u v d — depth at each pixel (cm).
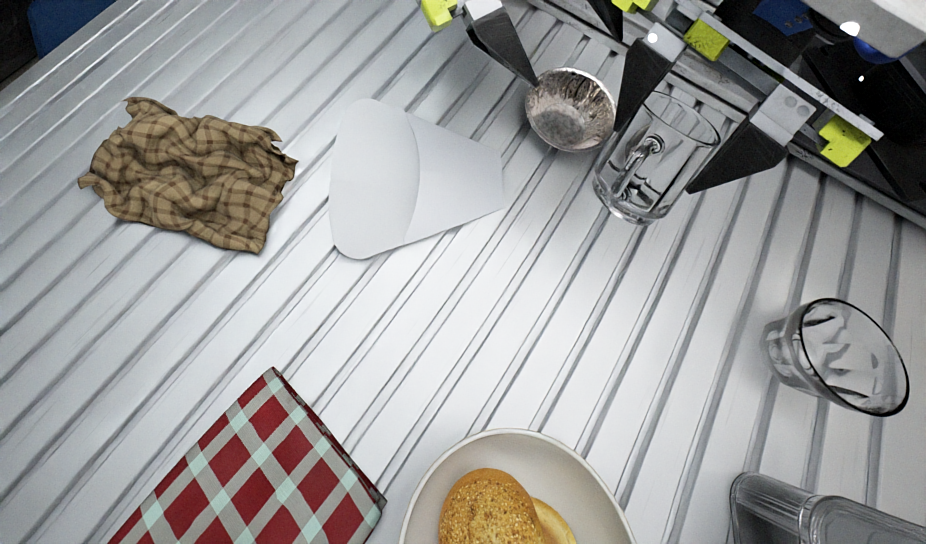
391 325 42.6
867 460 36.1
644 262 45.2
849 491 34.2
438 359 40.8
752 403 37.6
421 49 62.7
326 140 54.1
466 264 45.9
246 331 42.2
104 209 49.0
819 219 46.7
